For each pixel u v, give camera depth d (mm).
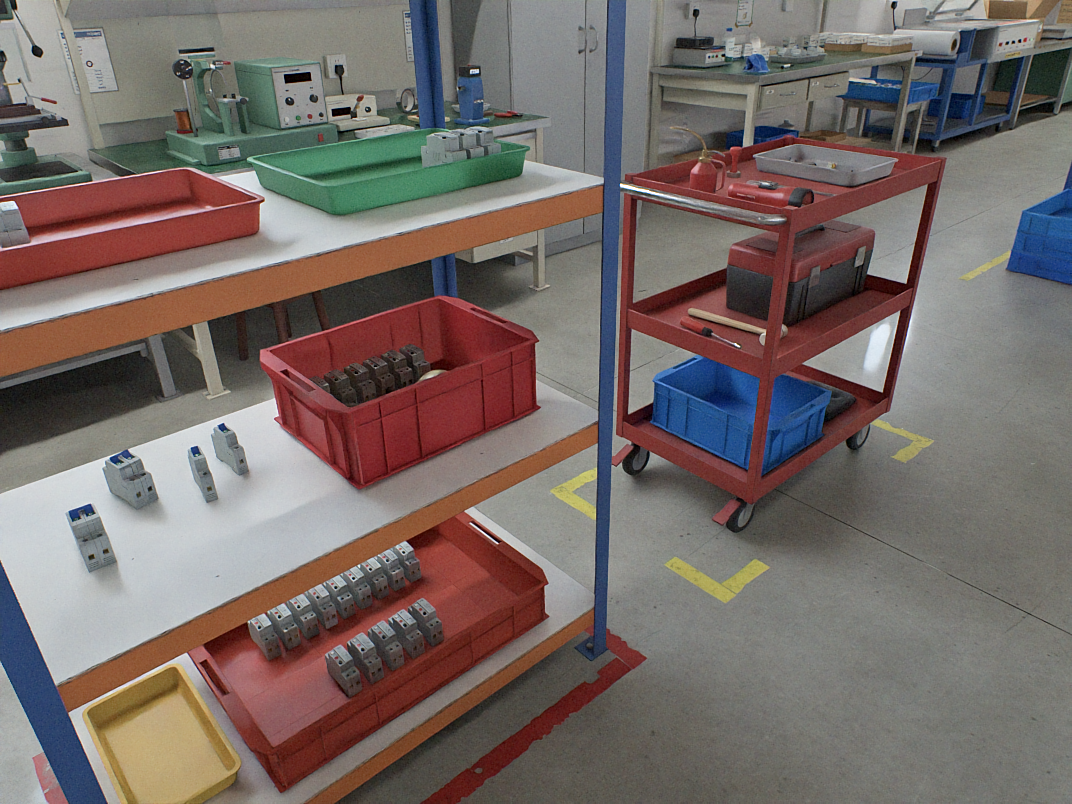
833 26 5707
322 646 1520
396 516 1171
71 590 1043
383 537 1157
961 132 6148
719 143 5309
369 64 3440
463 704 1433
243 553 1103
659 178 1974
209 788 1229
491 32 3484
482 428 1363
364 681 1443
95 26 2734
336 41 3308
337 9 3265
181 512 1190
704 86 4399
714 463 2085
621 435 2228
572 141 3844
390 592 1649
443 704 1409
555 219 1162
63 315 775
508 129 3156
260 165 1163
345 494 1223
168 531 1150
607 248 1255
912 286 2135
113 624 986
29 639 859
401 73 3554
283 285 914
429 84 1496
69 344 784
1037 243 3586
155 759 1317
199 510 1194
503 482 1291
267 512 1186
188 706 1411
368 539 1139
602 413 1398
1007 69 7610
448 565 1720
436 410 1278
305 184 1088
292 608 1544
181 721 1383
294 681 1446
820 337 1875
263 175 1188
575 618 1589
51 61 2721
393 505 1195
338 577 1592
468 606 1608
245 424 1421
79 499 1226
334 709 1389
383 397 1193
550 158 3789
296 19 3170
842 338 1956
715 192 1861
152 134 3009
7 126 2227
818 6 5505
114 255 894
